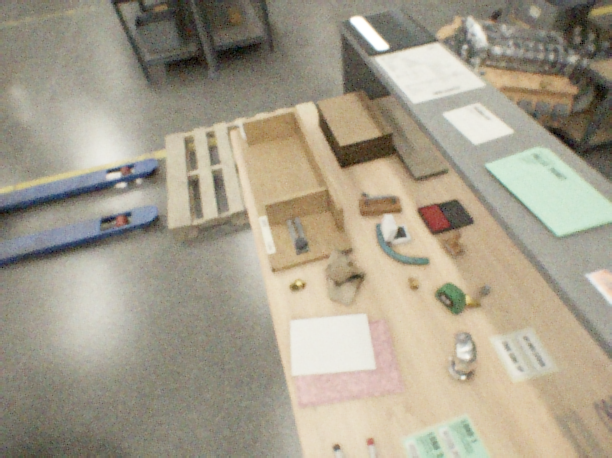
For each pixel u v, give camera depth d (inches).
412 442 31.88
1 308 85.72
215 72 147.63
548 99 83.32
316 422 33.62
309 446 32.47
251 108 129.18
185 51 145.01
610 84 84.77
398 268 43.08
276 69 145.11
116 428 66.77
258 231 48.73
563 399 32.95
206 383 70.26
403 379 35.25
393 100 63.43
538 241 27.00
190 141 120.21
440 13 162.55
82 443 65.76
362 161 55.14
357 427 33.05
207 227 95.58
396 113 61.01
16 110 143.68
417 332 38.02
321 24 167.40
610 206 27.96
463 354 32.29
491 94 39.12
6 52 180.49
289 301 41.70
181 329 77.90
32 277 90.63
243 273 85.40
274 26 170.92
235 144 61.22
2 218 105.21
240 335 75.76
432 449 31.43
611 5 151.24
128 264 90.33
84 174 109.71
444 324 38.29
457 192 49.73
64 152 122.92
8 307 85.71
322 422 33.57
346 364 36.22
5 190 113.09
